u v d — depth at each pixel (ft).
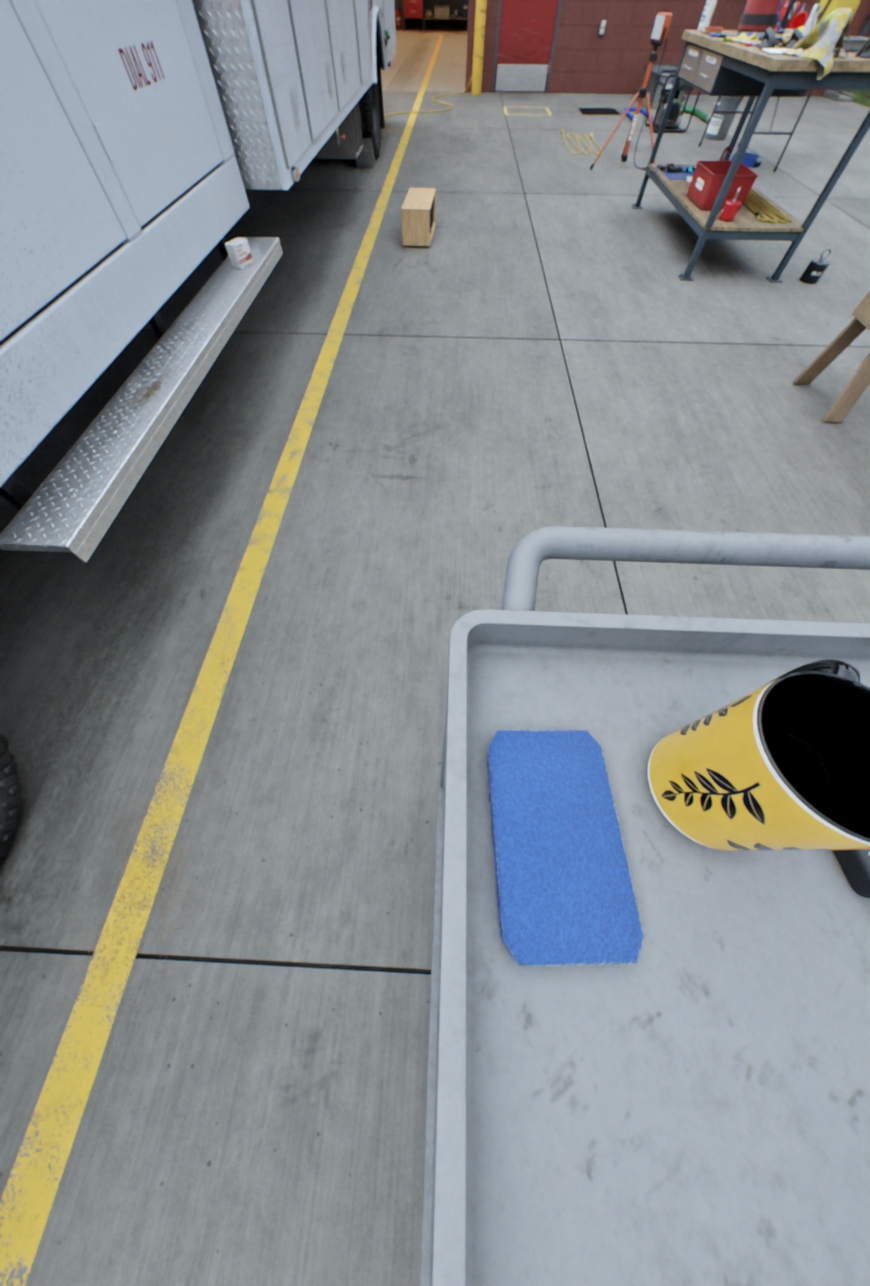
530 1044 0.713
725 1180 0.634
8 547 3.045
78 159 3.476
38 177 3.152
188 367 4.318
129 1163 2.364
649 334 7.657
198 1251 2.203
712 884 0.838
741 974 0.763
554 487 5.418
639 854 0.866
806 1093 0.683
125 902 3.017
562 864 0.811
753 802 0.631
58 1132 2.424
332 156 10.431
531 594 1.070
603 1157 0.646
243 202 6.172
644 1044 0.714
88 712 3.781
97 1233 2.233
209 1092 2.513
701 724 0.778
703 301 8.411
